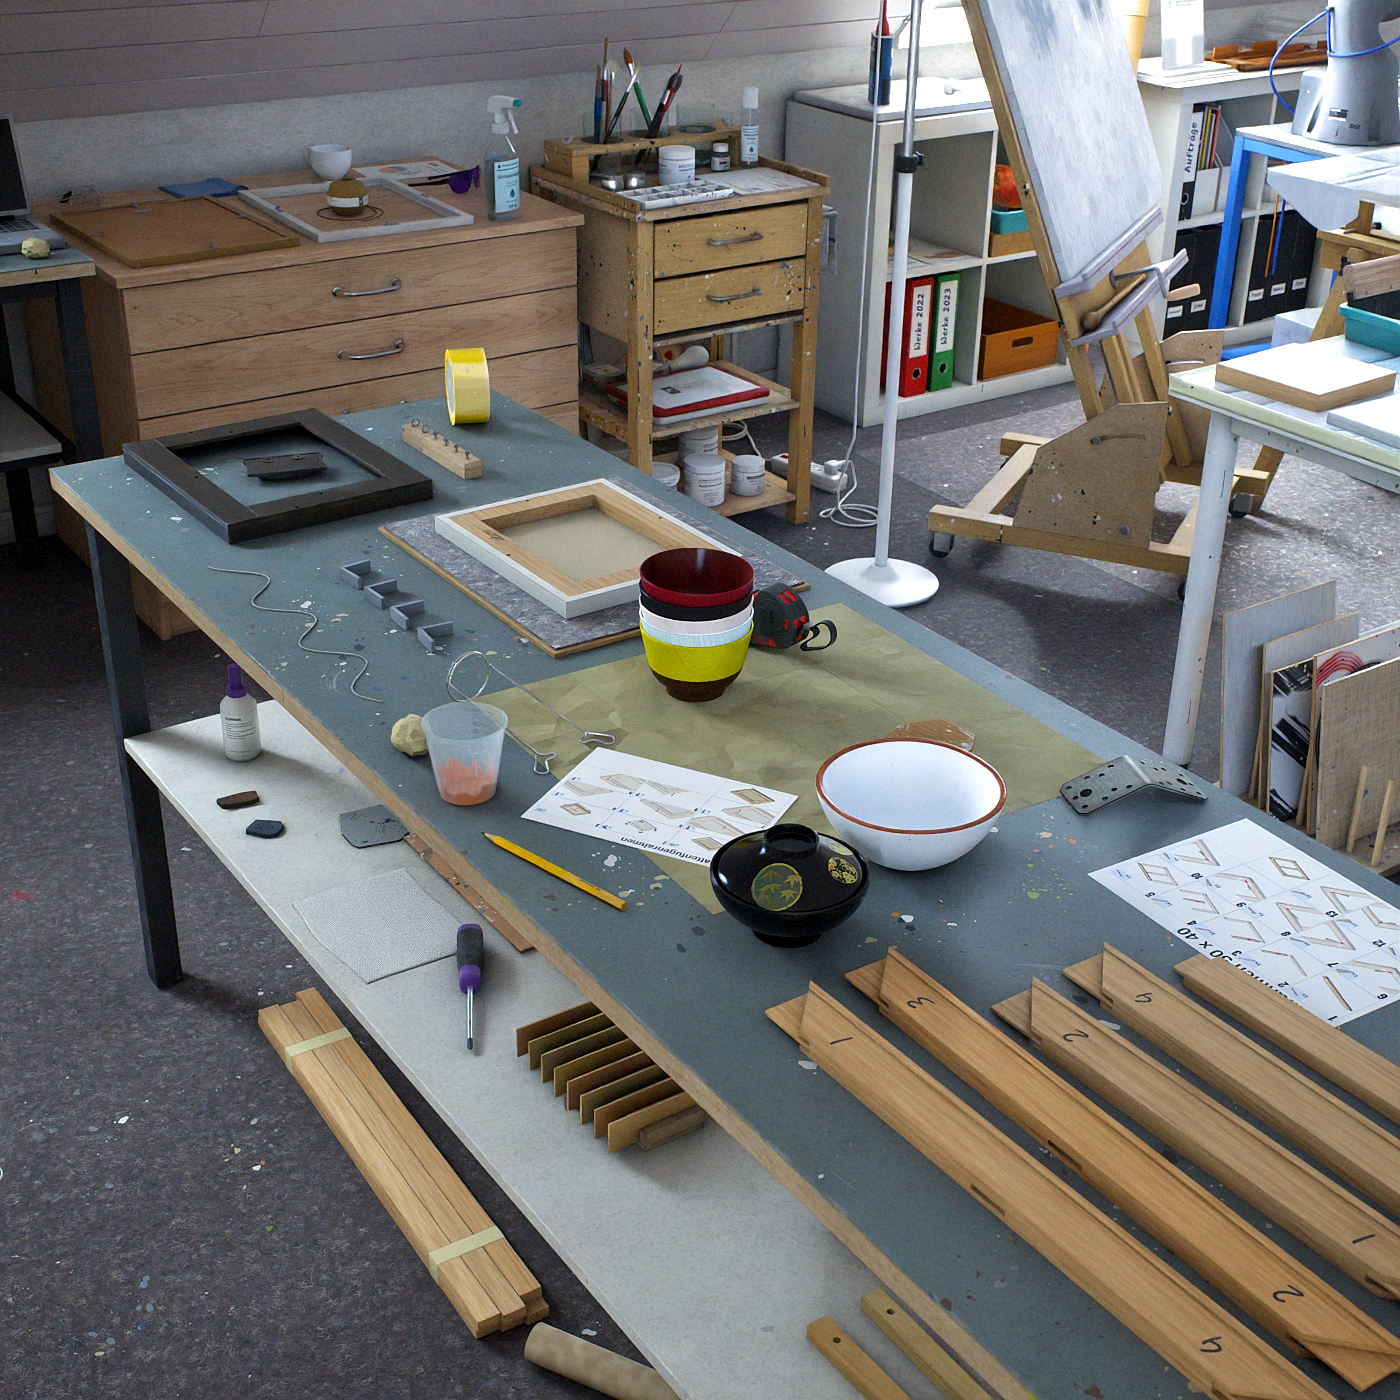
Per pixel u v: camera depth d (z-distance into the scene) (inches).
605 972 60.02
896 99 195.18
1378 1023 58.33
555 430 105.25
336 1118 99.97
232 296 144.90
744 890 59.91
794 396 172.62
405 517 93.58
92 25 150.63
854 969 60.36
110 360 146.46
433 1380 86.19
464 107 179.64
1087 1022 56.93
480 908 89.74
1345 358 125.07
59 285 136.09
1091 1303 47.86
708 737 73.88
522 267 158.02
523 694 76.89
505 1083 78.65
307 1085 102.96
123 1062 105.97
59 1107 102.54
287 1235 94.18
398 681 77.78
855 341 199.43
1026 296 218.32
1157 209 173.35
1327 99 190.88
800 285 166.96
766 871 60.12
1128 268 170.12
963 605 162.09
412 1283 91.43
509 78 180.98
